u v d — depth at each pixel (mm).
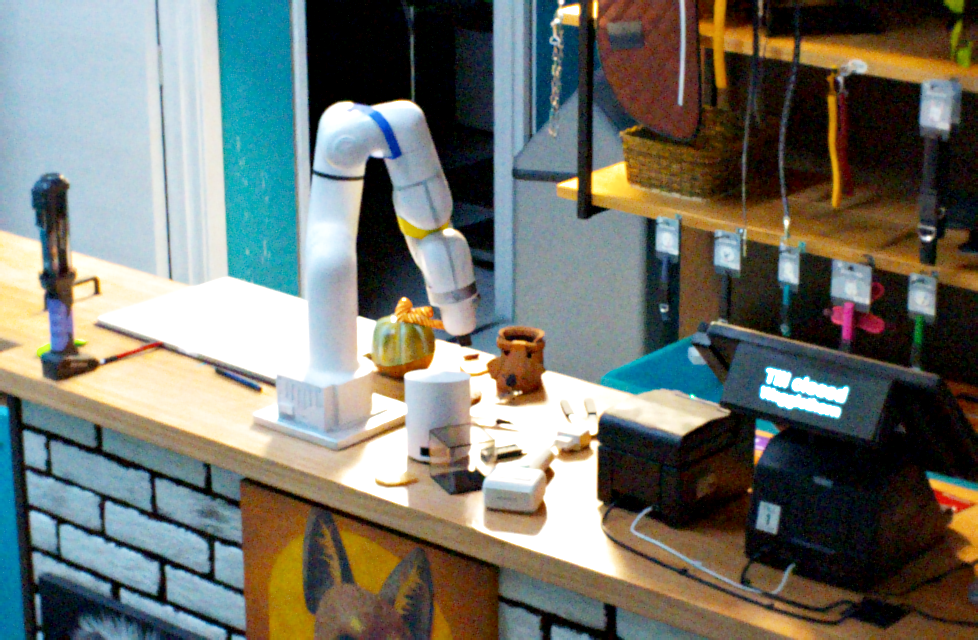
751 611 3155
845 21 4889
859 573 3190
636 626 3306
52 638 4184
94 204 6151
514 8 6823
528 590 3425
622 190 5210
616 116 6357
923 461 3232
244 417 3829
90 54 6012
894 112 5240
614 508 3478
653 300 6541
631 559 3311
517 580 3435
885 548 3206
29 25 6116
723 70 4807
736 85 5496
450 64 9233
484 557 3414
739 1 5054
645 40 4920
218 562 3868
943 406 3084
